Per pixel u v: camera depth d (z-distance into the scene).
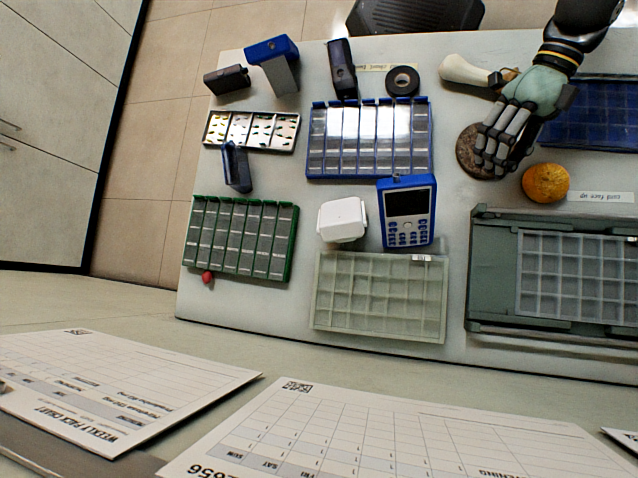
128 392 0.248
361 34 1.244
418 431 0.240
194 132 1.667
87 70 1.535
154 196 1.676
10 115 1.222
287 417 0.244
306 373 0.402
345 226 0.534
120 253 1.686
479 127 0.470
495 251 0.512
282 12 1.638
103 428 0.187
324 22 1.559
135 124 1.795
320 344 0.611
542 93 0.395
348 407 0.279
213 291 0.669
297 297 0.620
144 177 1.715
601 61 0.529
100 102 1.635
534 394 0.386
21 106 1.259
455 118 0.588
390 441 0.219
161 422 0.207
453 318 0.541
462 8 1.116
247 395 0.301
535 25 1.279
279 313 0.625
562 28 0.391
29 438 0.165
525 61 0.566
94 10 1.522
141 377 0.286
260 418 0.237
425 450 0.209
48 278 1.179
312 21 1.579
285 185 0.660
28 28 1.240
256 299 0.642
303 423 0.237
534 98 0.399
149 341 0.456
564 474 0.186
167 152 1.696
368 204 0.610
